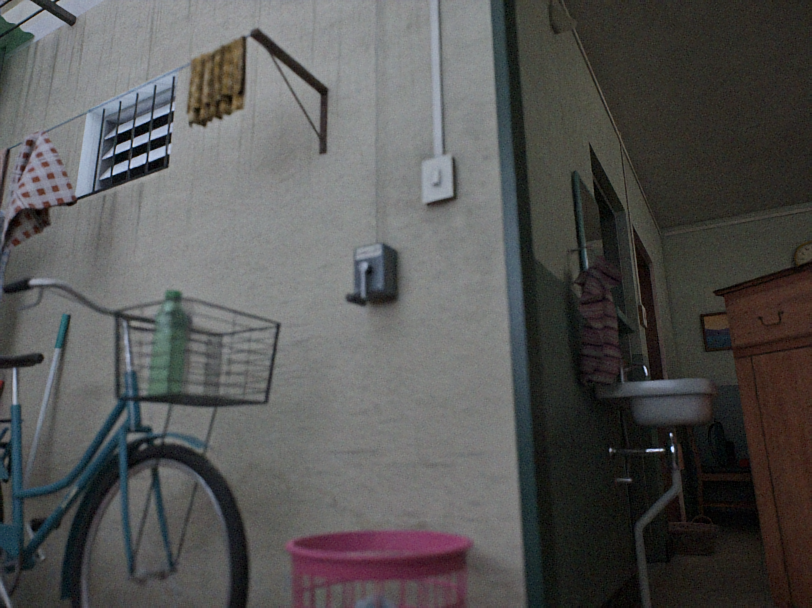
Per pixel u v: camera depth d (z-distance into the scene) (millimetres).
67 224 2553
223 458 1811
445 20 1756
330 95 1927
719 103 3725
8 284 1544
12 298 2646
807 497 2045
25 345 2507
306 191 1886
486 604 1325
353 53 1917
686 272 5572
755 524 4870
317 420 1667
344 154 1839
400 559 1058
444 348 1518
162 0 2571
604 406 2384
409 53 1798
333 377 1672
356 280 1613
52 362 2307
